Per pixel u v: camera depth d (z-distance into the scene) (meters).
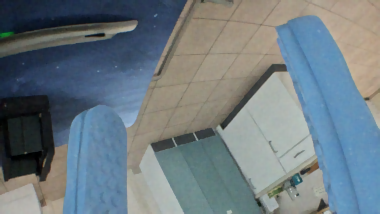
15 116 0.289
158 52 0.379
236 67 1.998
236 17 1.416
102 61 0.332
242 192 2.747
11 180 1.654
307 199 2.894
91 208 0.062
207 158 2.724
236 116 2.674
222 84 2.158
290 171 2.380
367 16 1.958
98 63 0.331
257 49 1.874
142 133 2.255
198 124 2.692
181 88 1.914
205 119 2.663
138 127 2.123
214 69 1.883
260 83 2.381
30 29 0.208
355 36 2.308
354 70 3.389
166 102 1.993
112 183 0.071
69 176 0.066
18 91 0.277
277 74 2.150
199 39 1.476
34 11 0.190
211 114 2.622
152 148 2.519
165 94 1.881
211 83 2.058
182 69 1.695
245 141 2.691
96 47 0.300
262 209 3.164
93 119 0.070
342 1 1.603
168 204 2.582
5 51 0.186
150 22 0.310
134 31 0.311
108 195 0.070
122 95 0.434
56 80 0.309
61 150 1.765
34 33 0.205
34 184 1.934
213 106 2.475
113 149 0.076
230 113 2.828
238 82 2.256
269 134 2.419
